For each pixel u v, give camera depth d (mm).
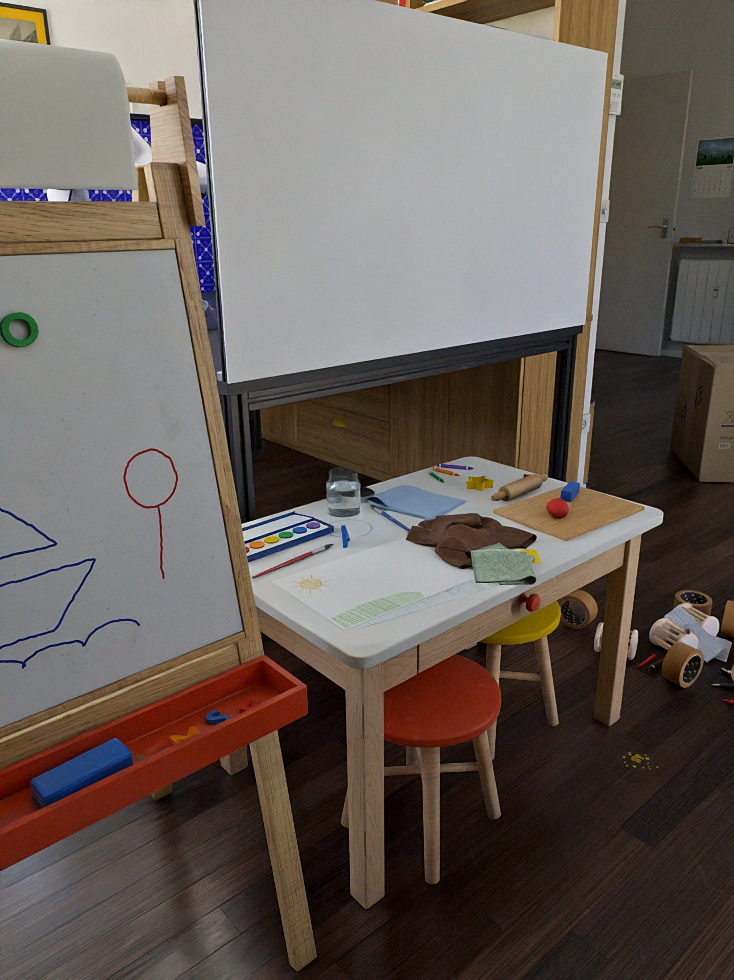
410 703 1324
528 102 1866
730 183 5588
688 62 5629
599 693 1723
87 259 891
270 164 1442
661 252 5979
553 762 1615
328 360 1652
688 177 5819
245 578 1063
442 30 1635
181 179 967
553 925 1244
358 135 1558
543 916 1260
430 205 1737
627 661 1978
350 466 3516
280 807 1126
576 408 2853
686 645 1865
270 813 1115
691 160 5773
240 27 1337
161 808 1503
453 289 1854
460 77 1701
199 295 992
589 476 3390
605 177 2716
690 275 5861
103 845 1416
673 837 1417
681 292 5945
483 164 1816
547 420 2749
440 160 1723
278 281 1518
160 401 960
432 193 1732
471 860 1372
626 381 5326
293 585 1273
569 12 2297
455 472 1832
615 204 6164
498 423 2706
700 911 1265
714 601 2279
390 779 1573
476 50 1713
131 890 1319
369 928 1243
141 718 965
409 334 1793
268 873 1350
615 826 1444
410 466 3120
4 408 843
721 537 2731
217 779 1579
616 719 1739
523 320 2063
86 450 904
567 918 1256
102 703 944
